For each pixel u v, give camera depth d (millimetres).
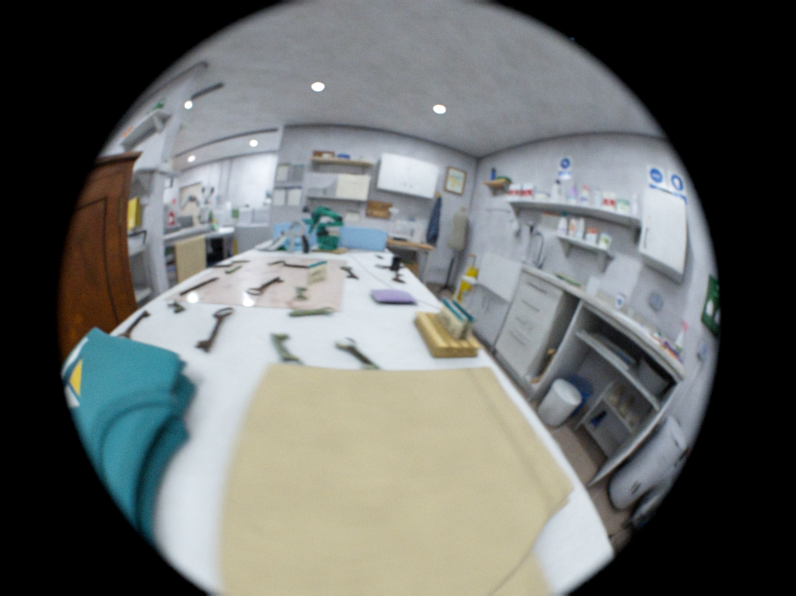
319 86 1115
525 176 1792
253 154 3012
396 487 101
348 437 132
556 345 1288
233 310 296
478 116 1429
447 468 116
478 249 2970
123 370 80
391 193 2883
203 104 669
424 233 3260
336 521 73
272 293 406
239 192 3365
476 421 159
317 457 112
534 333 1299
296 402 149
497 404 183
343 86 1172
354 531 69
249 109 1249
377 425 147
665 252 306
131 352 102
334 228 3005
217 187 3124
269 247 834
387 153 2560
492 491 95
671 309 359
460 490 99
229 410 147
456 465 118
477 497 92
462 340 307
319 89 1183
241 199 3459
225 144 2103
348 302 428
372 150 2506
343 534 66
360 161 2387
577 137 845
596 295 1105
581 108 443
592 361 1111
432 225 3064
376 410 161
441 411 167
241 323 285
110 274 161
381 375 202
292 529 61
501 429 152
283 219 2779
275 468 94
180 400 118
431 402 176
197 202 1959
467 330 309
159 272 885
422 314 374
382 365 261
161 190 639
